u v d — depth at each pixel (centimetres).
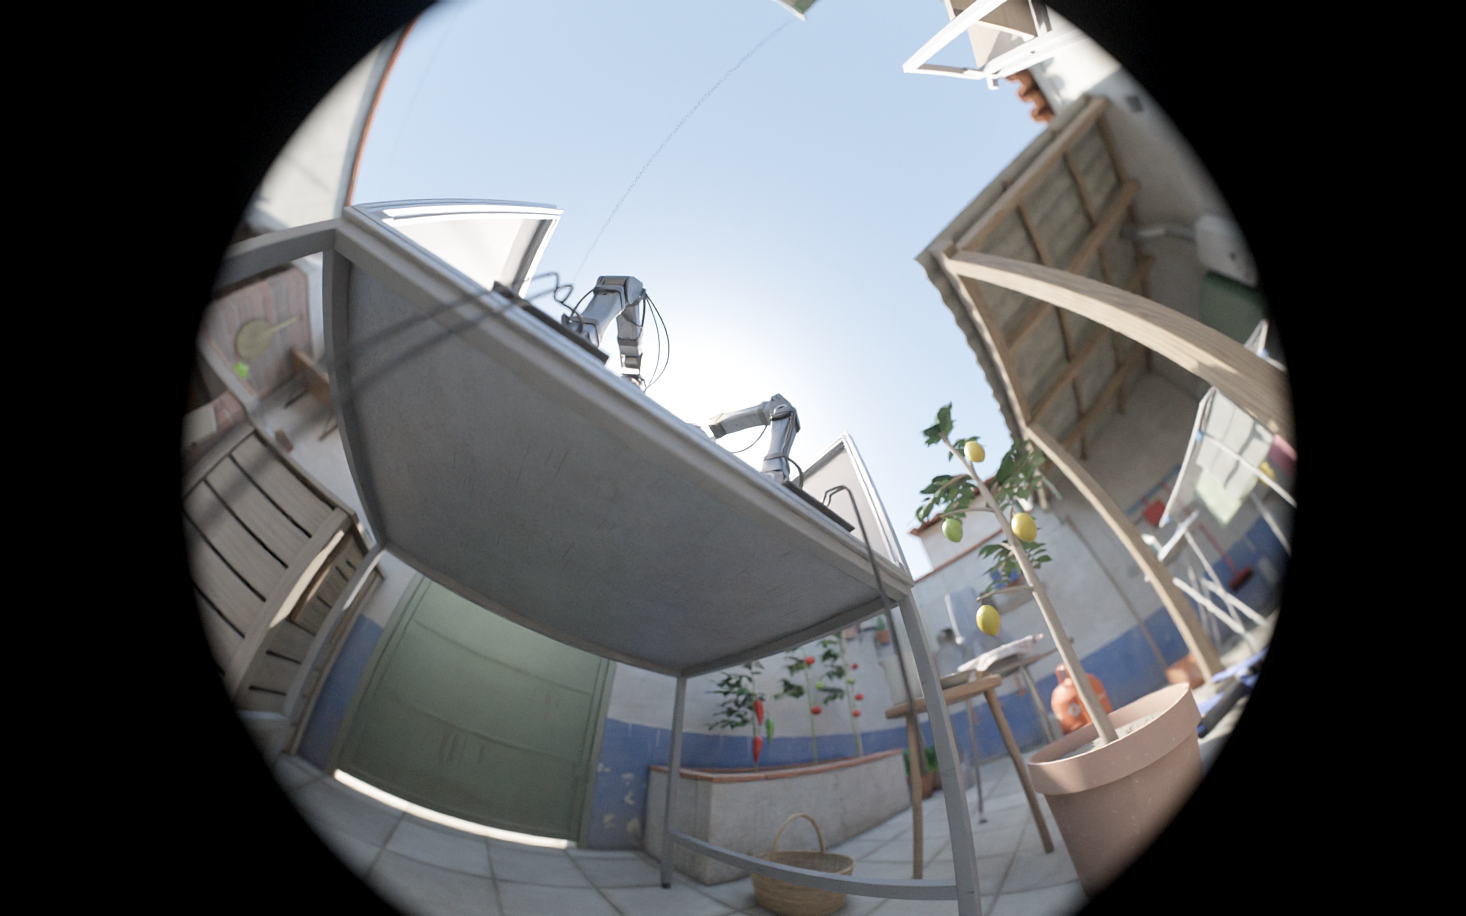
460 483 42.9
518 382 31.6
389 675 58.2
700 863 55.5
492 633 98.7
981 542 295.7
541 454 38.8
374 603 66.7
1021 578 238.9
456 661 81.1
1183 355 26.8
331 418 76.6
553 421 35.3
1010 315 146.5
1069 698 81.8
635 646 89.4
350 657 49.3
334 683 39.6
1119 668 117.4
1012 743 52.3
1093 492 119.1
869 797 105.7
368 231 15.7
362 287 19.9
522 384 31.8
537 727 87.0
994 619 53.7
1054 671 166.0
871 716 216.0
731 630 76.0
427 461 39.7
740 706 138.5
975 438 108.6
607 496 43.8
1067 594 191.2
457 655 82.8
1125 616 133.6
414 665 67.8
